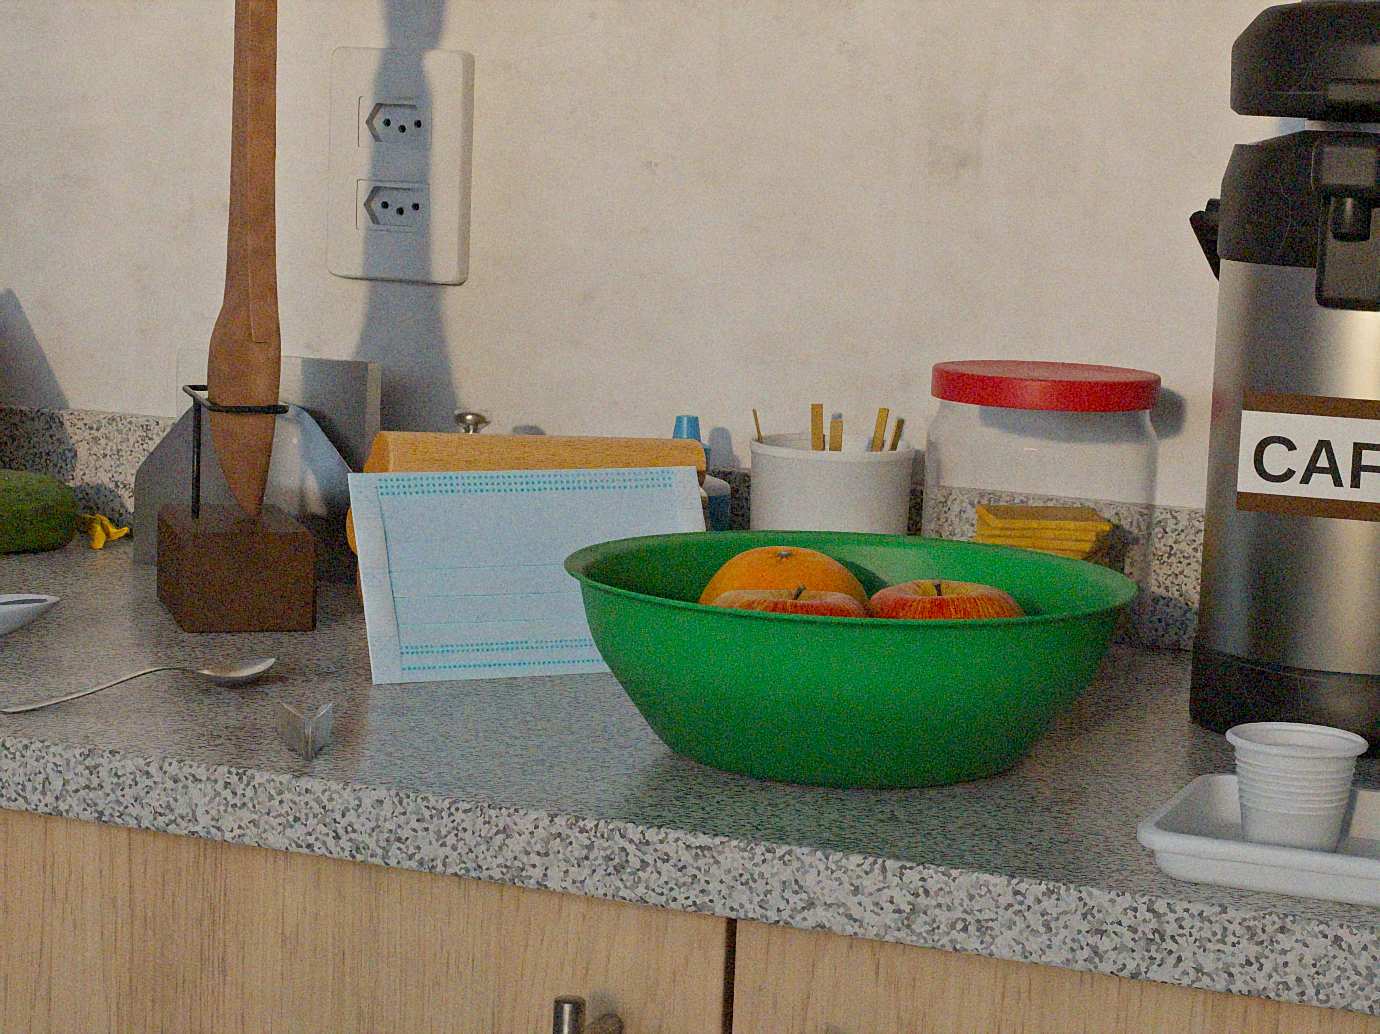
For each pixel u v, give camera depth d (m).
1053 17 1.518
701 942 1.129
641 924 1.138
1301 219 1.250
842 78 1.566
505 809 1.122
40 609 1.406
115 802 1.190
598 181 1.626
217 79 1.713
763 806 1.138
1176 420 1.516
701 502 1.440
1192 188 1.500
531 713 1.293
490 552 1.382
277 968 1.204
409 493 1.375
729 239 1.600
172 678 1.339
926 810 1.142
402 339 1.684
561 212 1.637
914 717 1.136
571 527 1.406
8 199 1.777
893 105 1.556
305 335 1.708
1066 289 1.531
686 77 1.600
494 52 1.642
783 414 1.599
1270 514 1.272
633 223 1.621
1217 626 1.304
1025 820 1.132
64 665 1.359
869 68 1.559
